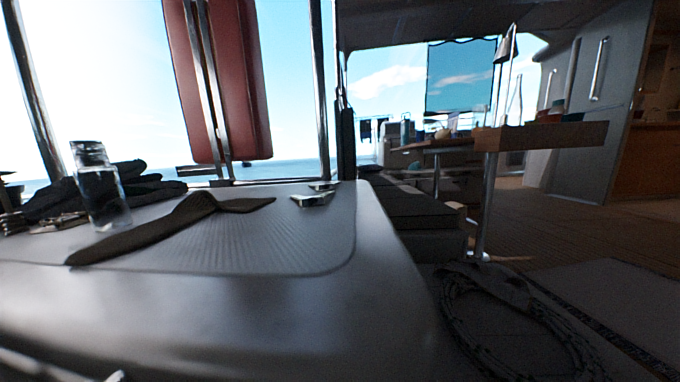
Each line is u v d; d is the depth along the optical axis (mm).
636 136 1647
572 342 244
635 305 646
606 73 1668
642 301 657
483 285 371
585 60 1834
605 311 642
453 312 310
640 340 525
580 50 1873
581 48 1863
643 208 1586
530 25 1876
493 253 1113
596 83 1753
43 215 222
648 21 1354
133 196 300
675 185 1707
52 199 231
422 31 1928
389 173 2189
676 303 622
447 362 258
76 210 237
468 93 2149
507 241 1241
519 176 3921
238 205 239
